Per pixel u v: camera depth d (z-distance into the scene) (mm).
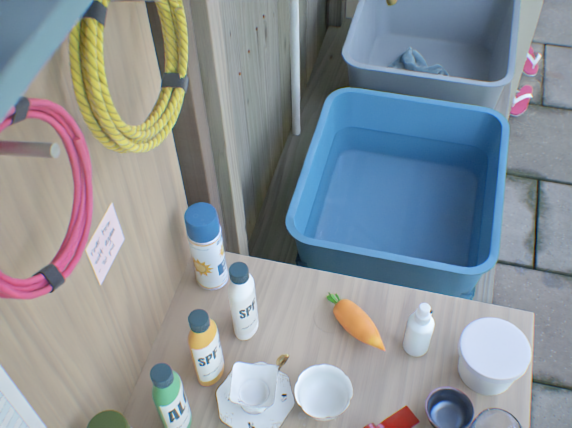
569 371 2003
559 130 2631
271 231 1678
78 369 863
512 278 2211
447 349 1102
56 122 630
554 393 1961
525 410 1035
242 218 1394
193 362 1022
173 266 1143
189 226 1058
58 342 798
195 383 1074
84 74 666
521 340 1026
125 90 848
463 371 1047
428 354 1097
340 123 1718
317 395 1049
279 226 1688
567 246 2286
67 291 796
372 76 1749
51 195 723
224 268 1162
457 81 1679
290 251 1639
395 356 1096
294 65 1703
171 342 1120
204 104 1062
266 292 1177
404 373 1077
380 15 2105
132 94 869
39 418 786
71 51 656
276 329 1131
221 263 1142
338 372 1036
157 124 781
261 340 1119
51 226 734
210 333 981
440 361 1089
